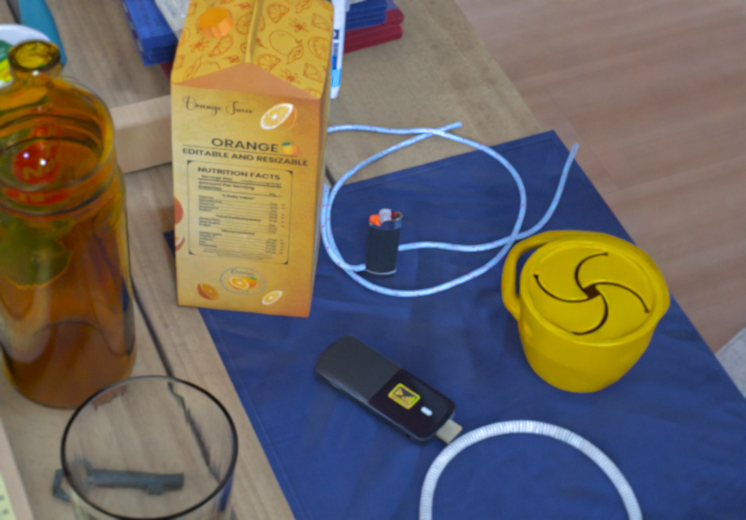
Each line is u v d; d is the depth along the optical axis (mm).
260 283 1040
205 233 1008
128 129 1110
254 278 1037
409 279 1093
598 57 2523
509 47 2525
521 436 1010
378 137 1187
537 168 1175
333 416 1011
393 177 1158
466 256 1111
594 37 2555
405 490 977
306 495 970
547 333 986
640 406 1032
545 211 1145
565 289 1007
